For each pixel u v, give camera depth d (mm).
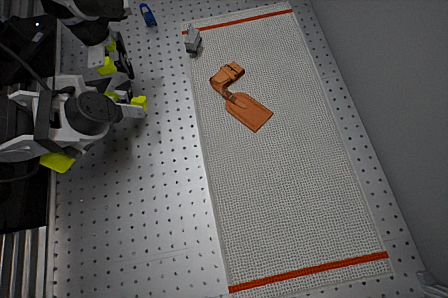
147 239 481
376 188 490
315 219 475
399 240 457
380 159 501
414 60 366
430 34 331
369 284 436
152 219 493
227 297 441
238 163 520
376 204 480
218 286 448
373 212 476
